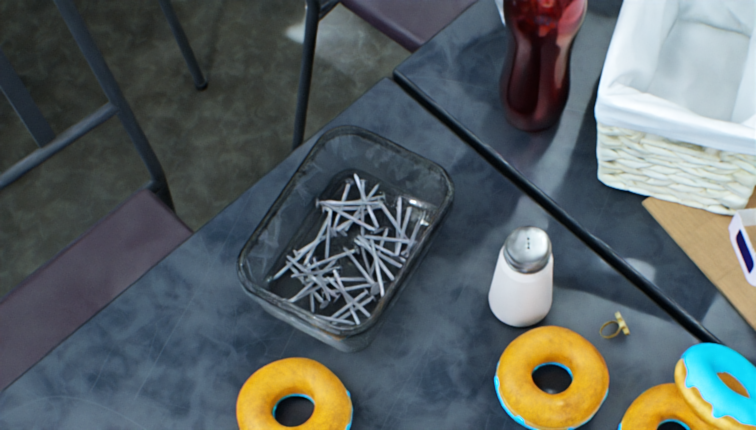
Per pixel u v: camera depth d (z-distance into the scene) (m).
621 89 0.969
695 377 0.945
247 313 1.049
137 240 1.397
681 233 1.073
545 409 0.973
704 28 1.131
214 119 2.008
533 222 1.083
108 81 1.310
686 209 1.083
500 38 1.164
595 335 1.039
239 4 2.102
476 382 1.022
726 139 0.955
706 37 1.130
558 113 1.096
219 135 1.996
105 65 1.295
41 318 1.358
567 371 1.026
